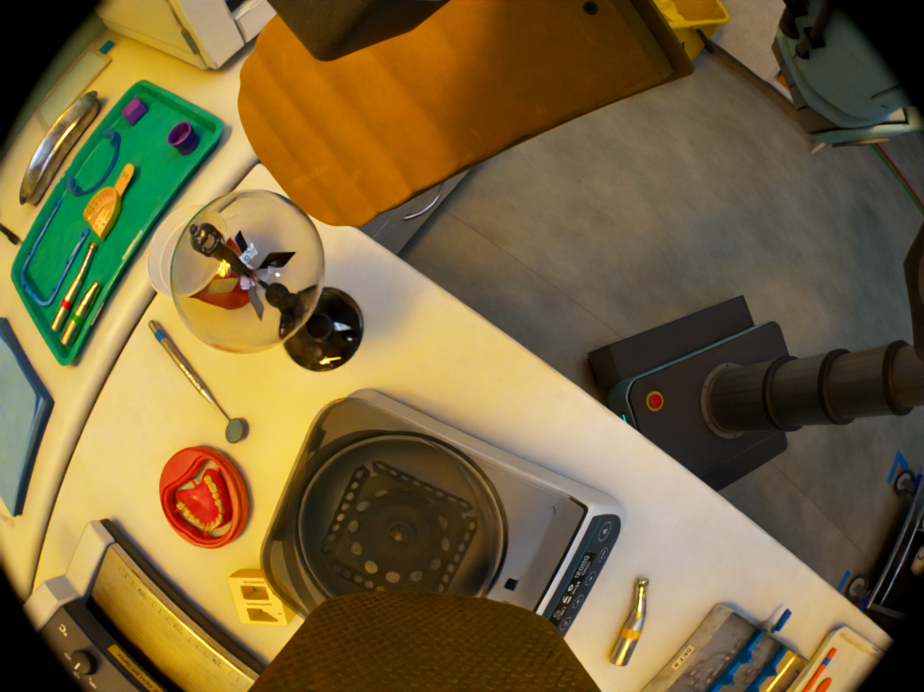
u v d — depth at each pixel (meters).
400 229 1.098
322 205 0.185
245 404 0.400
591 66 0.088
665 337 1.202
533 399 0.411
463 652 0.133
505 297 1.335
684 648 0.374
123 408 0.392
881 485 1.304
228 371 0.403
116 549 0.330
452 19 0.095
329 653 0.117
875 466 1.314
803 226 1.431
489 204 1.372
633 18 0.079
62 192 0.414
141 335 0.403
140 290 0.412
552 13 0.082
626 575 0.392
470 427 0.406
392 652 0.127
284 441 0.397
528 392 0.412
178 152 0.429
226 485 0.388
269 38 0.125
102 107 0.443
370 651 0.125
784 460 1.303
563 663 0.124
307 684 0.095
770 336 1.106
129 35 0.439
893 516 1.287
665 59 0.086
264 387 0.403
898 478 1.292
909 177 1.561
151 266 0.307
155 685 0.279
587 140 1.422
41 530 0.370
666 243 1.382
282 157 0.174
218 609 0.369
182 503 0.363
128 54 0.459
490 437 0.405
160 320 0.406
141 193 0.421
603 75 0.089
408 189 0.153
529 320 1.328
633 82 0.086
